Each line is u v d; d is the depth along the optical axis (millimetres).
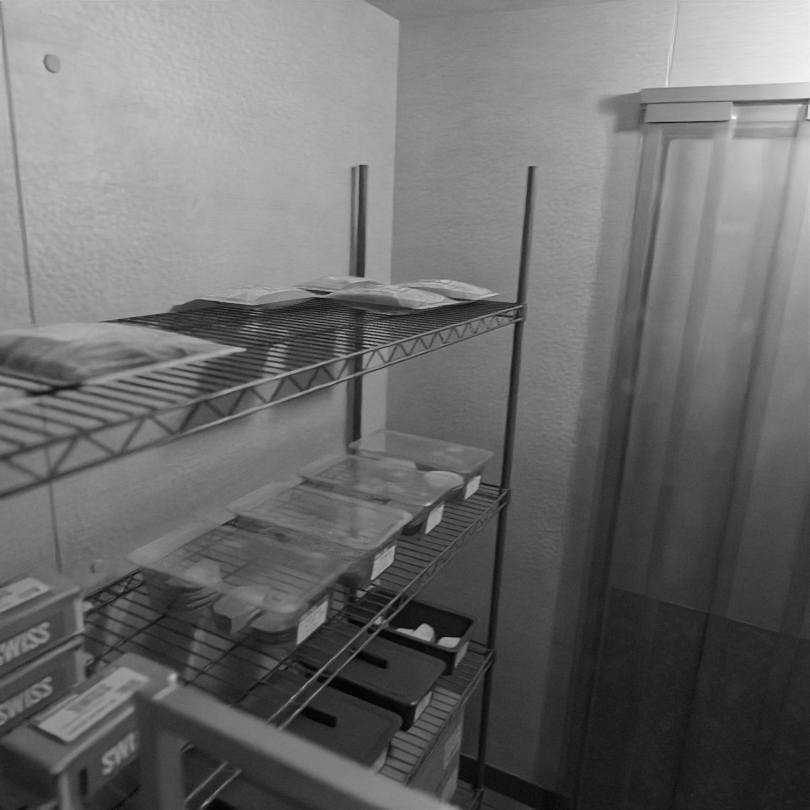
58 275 1038
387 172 1847
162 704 530
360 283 1512
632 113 1576
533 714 2065
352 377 938
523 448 1887
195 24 1191
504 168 1739
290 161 1479
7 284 970
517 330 1585
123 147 1102
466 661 2136
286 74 1422
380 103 1760
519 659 2044
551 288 1752
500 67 1689
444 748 1762
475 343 1883
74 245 1053
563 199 1689
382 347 1000
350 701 1455
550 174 1690
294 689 1488
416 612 1856
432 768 1707
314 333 1076
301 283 1500
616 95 1583
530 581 1969
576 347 1756
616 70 1571
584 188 1661
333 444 1828
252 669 1663
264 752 487
